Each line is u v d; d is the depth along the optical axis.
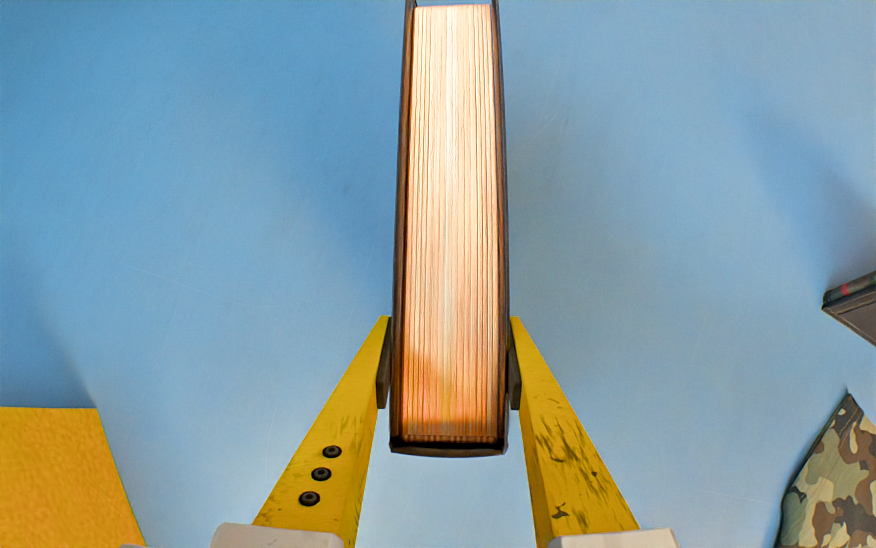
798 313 0.301
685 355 0.307
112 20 0.422
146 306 0.356
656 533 0.075
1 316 0.375
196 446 0.333
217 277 0.353
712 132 0.331
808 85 0.329
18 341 0.368
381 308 0.335
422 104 0.156
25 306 0.373
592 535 0.076
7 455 0.245
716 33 0.345
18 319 0.372
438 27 0.161
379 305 0.336
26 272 0.379
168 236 0.364
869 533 0.256
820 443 0.277
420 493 0.311
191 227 0.363
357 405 0.114
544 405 0.113
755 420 0.293
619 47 0.351
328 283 0.342
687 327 0.310
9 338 0.370
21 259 0.382
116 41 0.414
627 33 0.353
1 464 0.237
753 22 0.344
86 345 0.357
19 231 0.388
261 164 0.365
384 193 0.349
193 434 0.334
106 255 0.369
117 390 0.347
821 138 0.320
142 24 0.413
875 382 0.283
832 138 0.319
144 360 0.349
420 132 0.154
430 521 0.307
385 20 0.377
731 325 0.306
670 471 0.295
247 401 0.334
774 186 0.319
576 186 0.335
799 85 0.329
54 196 0.389
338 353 0.333
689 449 0.296
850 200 0.309
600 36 0.354
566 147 0.341
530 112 0.349
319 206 0.353
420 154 0.153
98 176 0.385
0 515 0.218
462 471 0.311
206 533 0.320
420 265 0.147
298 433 0.326
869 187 0.308
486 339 0.141
